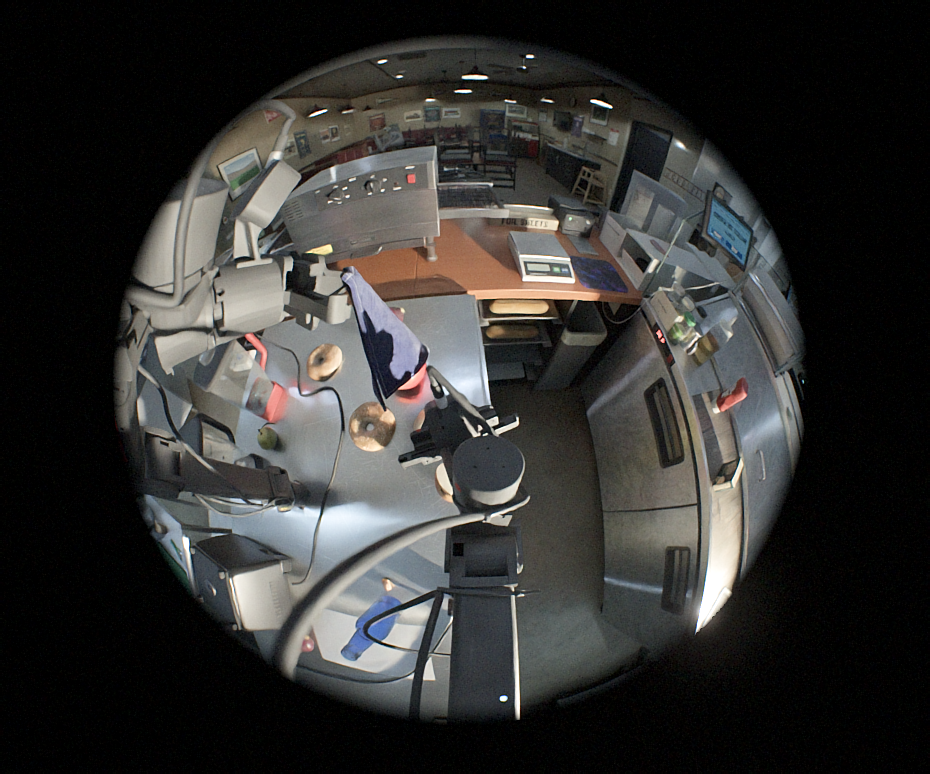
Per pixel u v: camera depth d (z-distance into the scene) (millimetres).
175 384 1171
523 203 2928
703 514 364
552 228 926
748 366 434
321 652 218
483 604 135
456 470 196
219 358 326
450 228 916
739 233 247
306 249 635
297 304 135
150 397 774
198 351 86
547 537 1130
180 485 133
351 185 475
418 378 519
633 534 722
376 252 689
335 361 581
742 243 258
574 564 1026
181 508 932
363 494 452
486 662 81
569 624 800
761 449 311
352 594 336
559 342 1108
